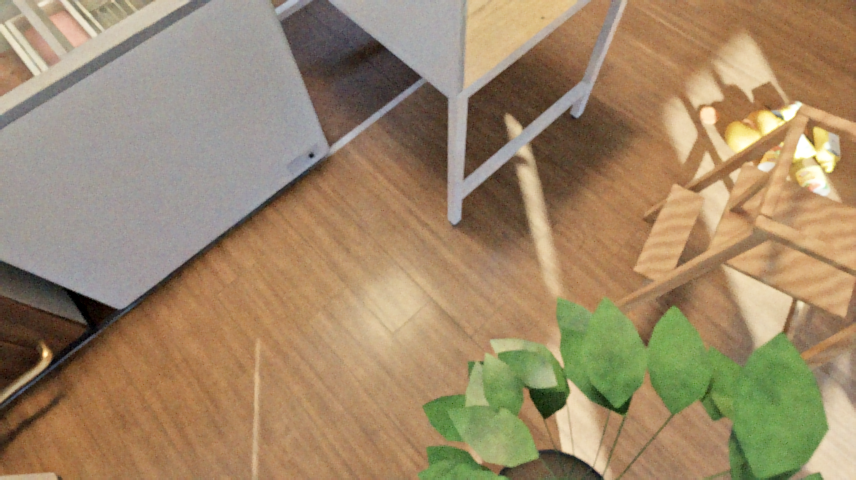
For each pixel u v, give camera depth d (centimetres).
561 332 80.6
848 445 147.9
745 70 209.3
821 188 176.1
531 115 203.9
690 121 199.5
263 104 152.7
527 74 213.2
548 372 81.3
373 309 171.7
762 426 47.3
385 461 151.2
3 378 149.9
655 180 188.7
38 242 128.9
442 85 115.3
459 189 159.5
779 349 51.3
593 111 203.5
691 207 145.6
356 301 173.1
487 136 200.4
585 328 88.8
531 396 92.1
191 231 168.9
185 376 164.5
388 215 187.0
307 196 191.9
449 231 183.1
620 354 66.1
